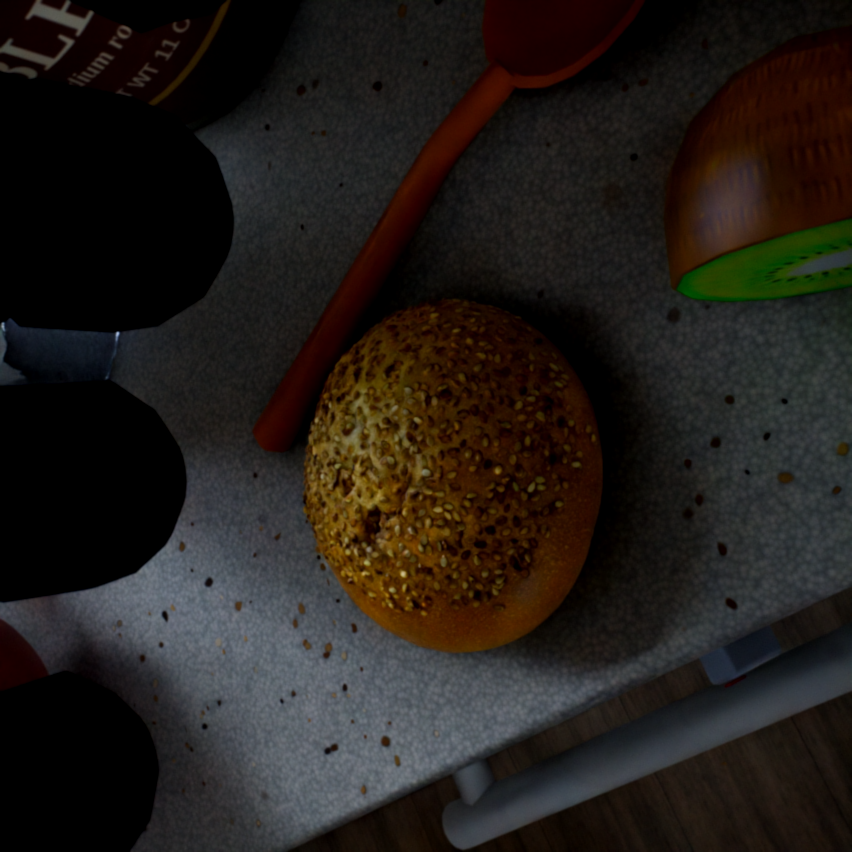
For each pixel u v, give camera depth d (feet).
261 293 0.935
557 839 4.257
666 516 0.711
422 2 0.824
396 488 0.695
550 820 4.275
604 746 1.454
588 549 0.711
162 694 1.025
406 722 0.847
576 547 0.694
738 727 1.342
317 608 0.902
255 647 0.948
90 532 0.374
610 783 1.453
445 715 0.824
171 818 1.021
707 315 0.691
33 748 0.361
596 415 0.741
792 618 3.681
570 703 0.758
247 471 0.950
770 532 0.669
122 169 0.320
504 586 0.689
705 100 0.690
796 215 0.475
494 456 0.671
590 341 0.743
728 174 0.499
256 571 0.945
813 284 0.609
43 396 0.381
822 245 0.511
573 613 0.755
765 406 0.670
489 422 0.675
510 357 0.692
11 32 0.771
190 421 0.994
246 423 0.949
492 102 0.731
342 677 0.886
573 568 0.702
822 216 0.470
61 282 0.321
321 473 0.743
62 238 0.313
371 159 0.858
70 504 0.368
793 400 0.659
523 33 0.738
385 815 4.788
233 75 0.909
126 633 1.057
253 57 0.905
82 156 0.313
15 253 0.308
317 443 0.750
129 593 1.053
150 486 0.387
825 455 0.648
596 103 0.736
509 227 0.781
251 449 0.946
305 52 0.899
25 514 0.359
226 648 0.970
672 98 0.703
